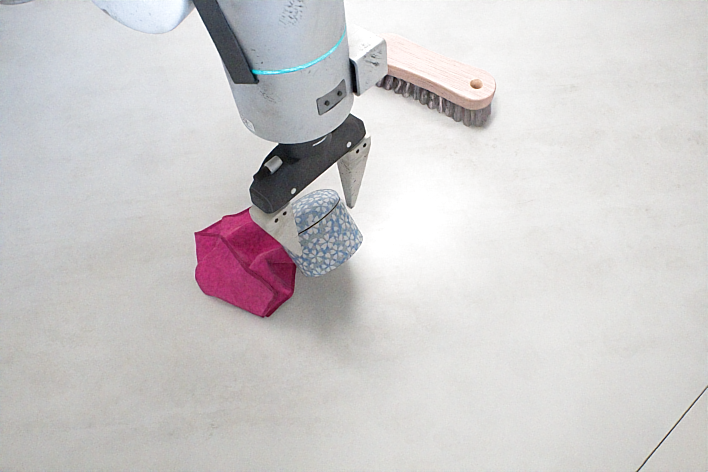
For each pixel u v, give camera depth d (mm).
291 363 650
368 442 609
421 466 597
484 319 669
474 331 663
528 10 902
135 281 702
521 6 906
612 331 659
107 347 665
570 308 673
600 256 703
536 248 710
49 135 810
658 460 566
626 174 757
